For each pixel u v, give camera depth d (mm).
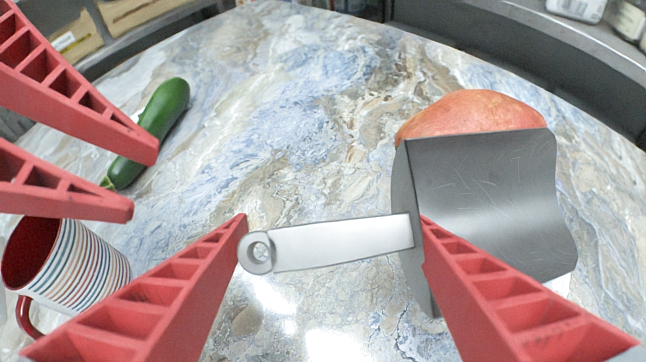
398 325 191
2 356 162
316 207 262
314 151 306
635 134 620
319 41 483
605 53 346
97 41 929
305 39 494
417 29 1026
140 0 965
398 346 181
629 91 574
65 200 65
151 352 53
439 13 968
